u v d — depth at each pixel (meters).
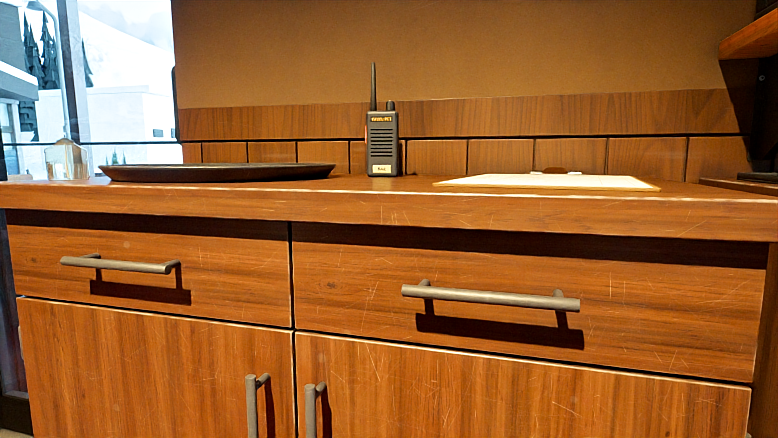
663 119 0.721
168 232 0.542
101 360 0.605
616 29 0.722
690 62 0.700
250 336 0.528
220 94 0.950
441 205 0.419
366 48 0.845
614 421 0.421
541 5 0.749
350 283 0.481
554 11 0.744
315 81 0.884
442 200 0.418
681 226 0.364
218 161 0.975
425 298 0.423
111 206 0.535
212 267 0.531
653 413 0.410
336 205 0.450
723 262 0.378
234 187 0.487
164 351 0.570
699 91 0.702
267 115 0.925
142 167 0.555
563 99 0.759
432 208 0.422
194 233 0.531
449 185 0.498
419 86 0.826
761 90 0.676
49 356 0.633
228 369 0.545
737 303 0.379
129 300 0.576
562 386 0.431
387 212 0.436
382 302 0.474
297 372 0.516
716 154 0.707
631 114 0.733
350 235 0.473
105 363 0.604
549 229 0.394
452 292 0.412
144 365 0.584
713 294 0.383
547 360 0.439
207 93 0.958
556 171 0.723
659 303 0.396
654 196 0.373
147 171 0.557
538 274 0.423
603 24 0.726
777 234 0.346
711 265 0.380
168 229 0.542
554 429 0.439
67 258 0.548
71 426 0.641
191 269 0.540
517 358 0.443
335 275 0.485
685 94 0.707
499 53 0.778
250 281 0.518
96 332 0.600
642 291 0.399
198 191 0.496
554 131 0.770
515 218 0.401
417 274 0.458
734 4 0.673
